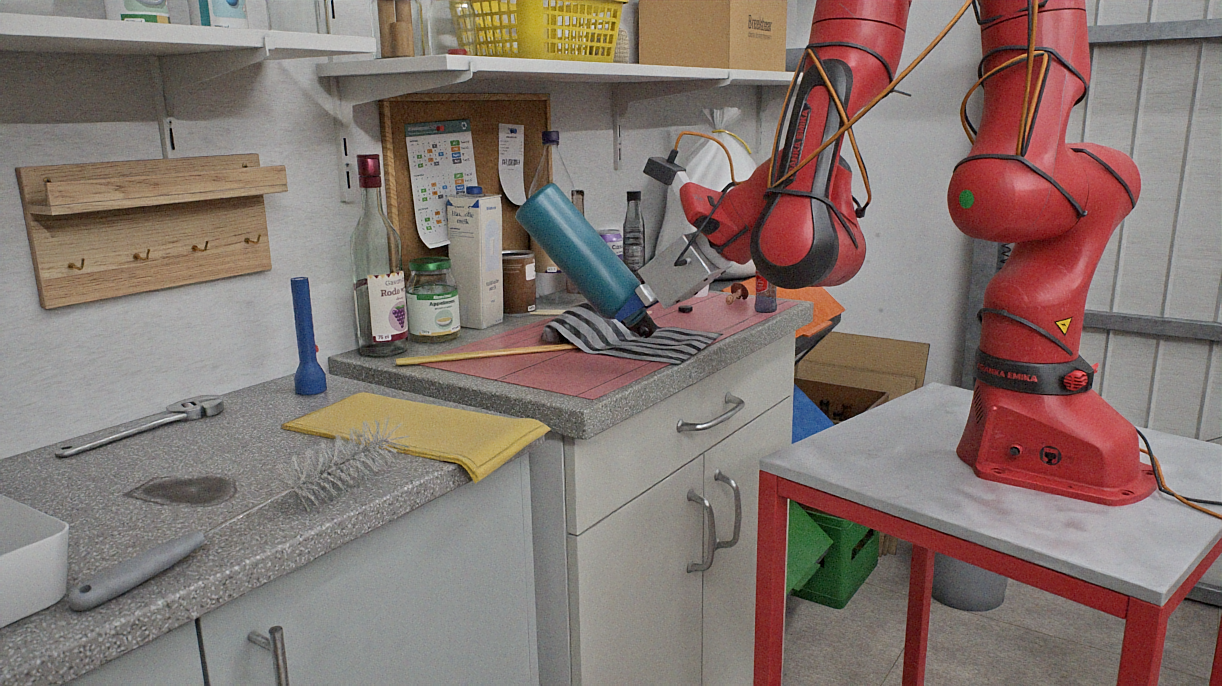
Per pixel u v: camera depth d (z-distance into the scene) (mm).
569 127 1798
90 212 1046
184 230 1144
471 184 1560
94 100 1048
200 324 1195
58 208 966
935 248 2537
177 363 1175
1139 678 849
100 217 1056
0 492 919
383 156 1410
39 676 636
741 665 1703
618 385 1195
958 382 2584
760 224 1015
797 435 2058
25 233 1006
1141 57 2148
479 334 1487
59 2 1004
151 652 732
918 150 2504
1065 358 1045
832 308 2069
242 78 1199
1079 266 1031
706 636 1554
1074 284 1027
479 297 1505
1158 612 825
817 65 1003
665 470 1353
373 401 1171
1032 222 980
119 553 786
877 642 2175
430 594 1000
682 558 1438
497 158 1621
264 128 1235
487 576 1080
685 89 1812
